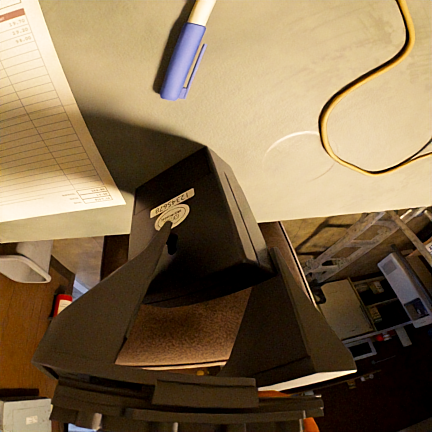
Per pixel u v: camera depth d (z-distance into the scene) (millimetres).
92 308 64
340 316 2296
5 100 110
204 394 52
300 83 131
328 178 209
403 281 2066
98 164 166
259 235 126
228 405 50
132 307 69
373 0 81
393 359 2223
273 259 121
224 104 140
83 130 141
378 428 1571
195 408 51
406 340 2052
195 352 388
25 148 142
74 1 73
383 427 1569
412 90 135
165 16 89
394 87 134
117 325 62
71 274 1713
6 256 863
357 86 130
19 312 1024
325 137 165
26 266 1115
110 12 83
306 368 70
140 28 93
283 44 109
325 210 251
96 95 123
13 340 898
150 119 143
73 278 1717
